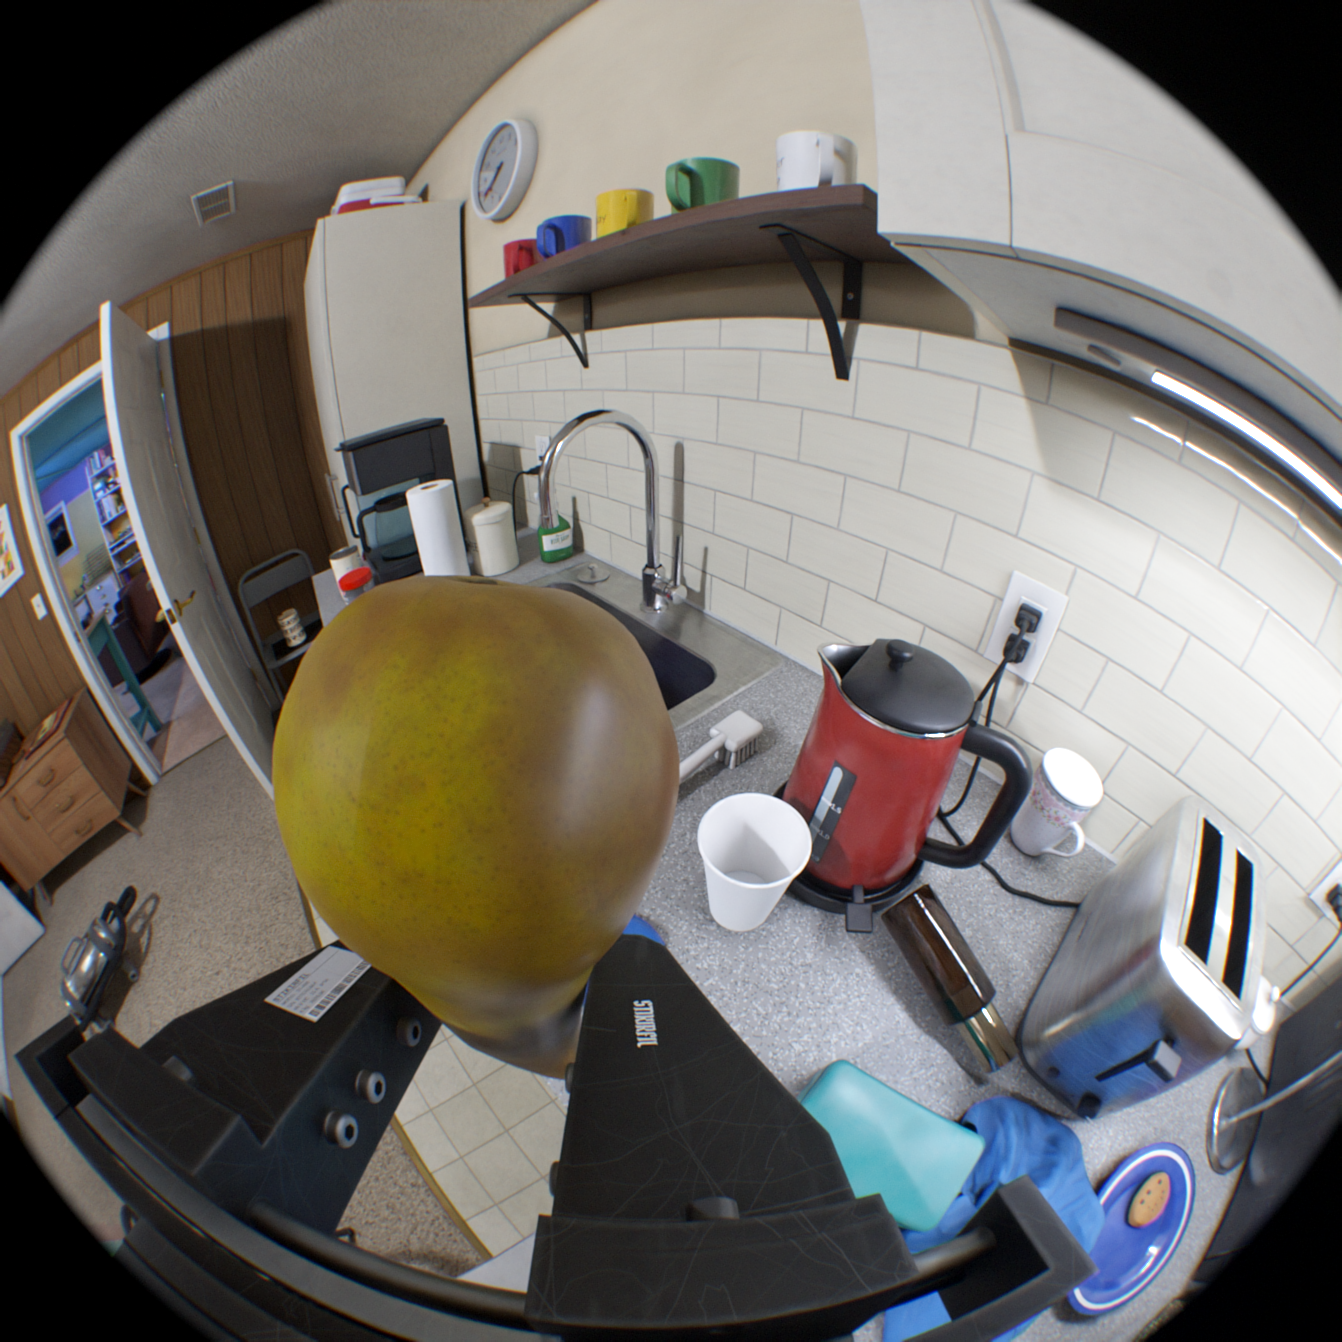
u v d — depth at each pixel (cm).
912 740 31.6
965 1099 26.9
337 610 91.9
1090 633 38.4
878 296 38.5
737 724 57.5
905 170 11.0
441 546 88.2
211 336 93.2
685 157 39.8
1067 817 39.0
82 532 230.3
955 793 53.6
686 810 52.8
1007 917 40.1
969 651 51.7
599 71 31.7
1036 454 35.1
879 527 54.0
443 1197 65.9
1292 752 19.4
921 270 33.0
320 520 182.1
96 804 102.5
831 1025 34.2
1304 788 18.0
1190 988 14.8
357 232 64.2
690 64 25.3
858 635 63.9
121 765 128.1
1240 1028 10.4
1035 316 19.7
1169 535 27.1
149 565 80.7
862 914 38.3
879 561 56.2
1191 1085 17.7
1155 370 12.9
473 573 101.8
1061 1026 24.4
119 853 118.7
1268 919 22.0
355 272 72.2
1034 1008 29.9
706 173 30.3
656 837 5.8
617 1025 6.8
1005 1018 31.9
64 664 93.8
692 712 64.7
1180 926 18.5
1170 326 8.7
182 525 117.7
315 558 189.2
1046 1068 24.8
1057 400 30.4
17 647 63.5
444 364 106.7
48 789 76.6
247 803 155.7
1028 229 9.4
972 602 48.8
